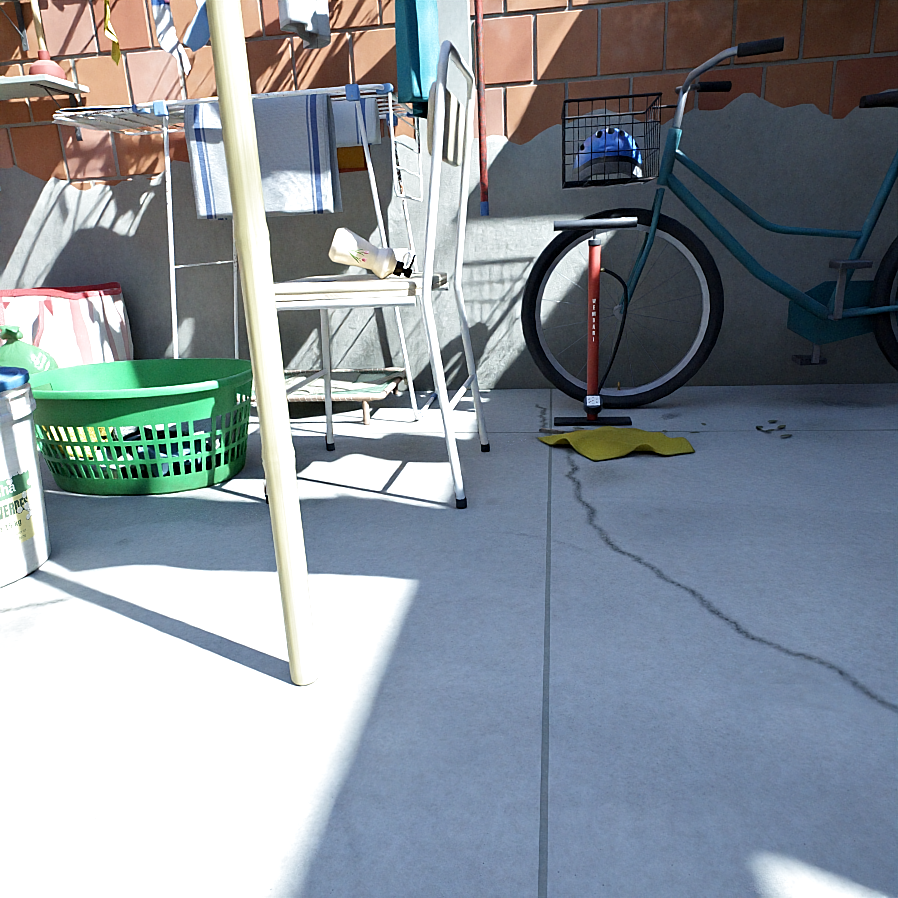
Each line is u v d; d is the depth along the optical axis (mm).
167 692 909
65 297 2332
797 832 656
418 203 2416
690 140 2239
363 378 2628
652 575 1150
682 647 950
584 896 604
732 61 2170
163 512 1530
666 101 2222
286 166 1979
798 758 746
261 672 943
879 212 1943
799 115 2175
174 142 2482
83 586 1210
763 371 2413
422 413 2209
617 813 687
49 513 1557
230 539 1373
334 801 719
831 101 2163
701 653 935
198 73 2405
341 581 1181
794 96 2169
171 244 2077
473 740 795
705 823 671
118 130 2348
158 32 2232
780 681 871
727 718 810
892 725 787
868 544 1221
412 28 1832
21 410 1205
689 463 1673
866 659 905
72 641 1040
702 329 2103
